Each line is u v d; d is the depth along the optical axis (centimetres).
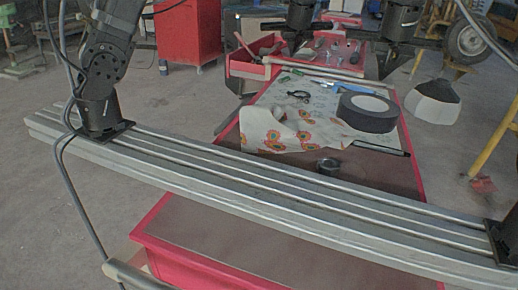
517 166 21.8
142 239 29.2
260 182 32.1
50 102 228.3
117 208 130.7
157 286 24.6
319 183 33.0
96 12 30.0
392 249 25.8
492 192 153.7
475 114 257.8
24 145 170.3
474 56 264.9
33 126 42.1
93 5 31.3
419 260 25.2
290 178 33.0
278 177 33.0
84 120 36.2
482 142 208.1
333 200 30.1
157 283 24.8
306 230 29.3
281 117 52.3
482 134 220.5
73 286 94.8
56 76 285.4
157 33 286.2
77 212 126.2
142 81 277.3
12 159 156.6
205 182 31.6
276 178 32.8
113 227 120.7
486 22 241.5
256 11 230.8
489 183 161.0
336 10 261.0
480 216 136.1
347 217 29.0
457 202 145.6
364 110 51.3
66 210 126.5
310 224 28.4
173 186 34.3
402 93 290.1
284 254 28.5
